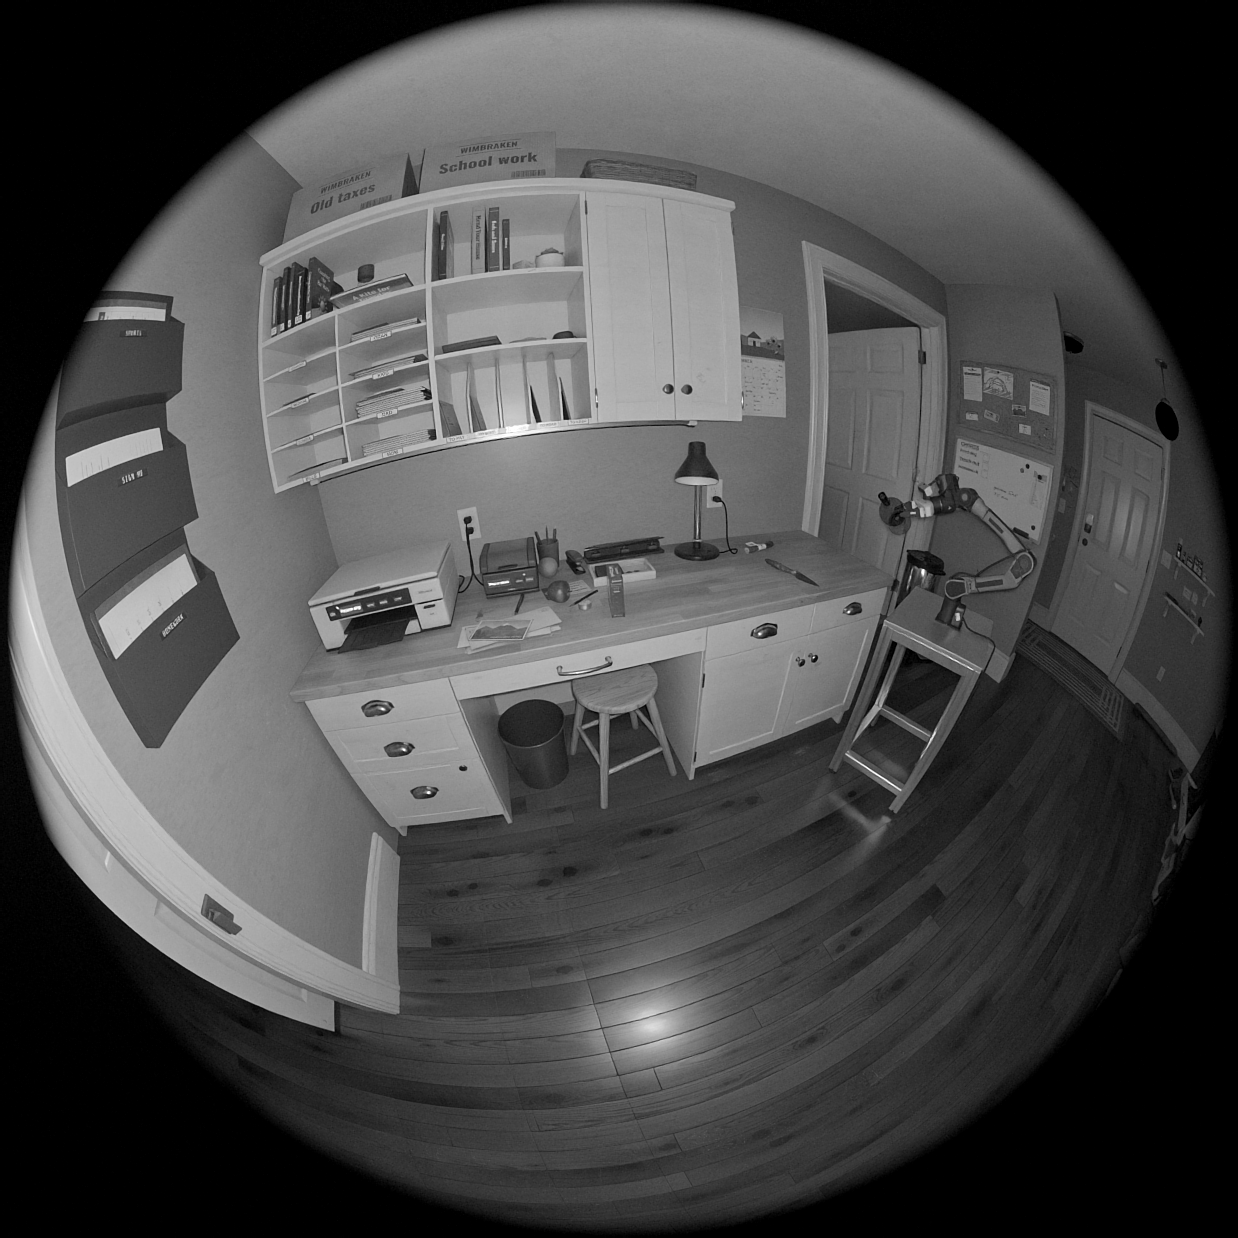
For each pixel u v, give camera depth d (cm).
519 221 70.0
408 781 101.1
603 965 79.8
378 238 55.2
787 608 107.0
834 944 74.6
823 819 116.5
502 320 95.0
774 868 103.4
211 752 40.4
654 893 100.9
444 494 118.0
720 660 111.4
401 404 78.4
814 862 102.2
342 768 93.2
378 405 76.4
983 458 144.5
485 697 137.3
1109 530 111.3
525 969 77.6
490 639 91.6
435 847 113.6
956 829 94.8
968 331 116.2
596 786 140.8
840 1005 55.8
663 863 110.4
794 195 82.9
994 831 86.0
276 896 42.4
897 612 104.0
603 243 69.0
